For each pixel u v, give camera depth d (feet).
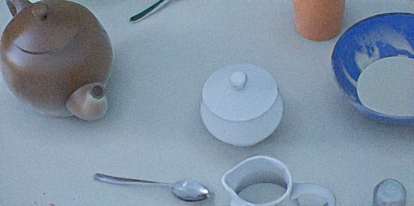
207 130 3.649
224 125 3.420
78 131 3.706
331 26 3.809
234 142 3.464
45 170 3.601
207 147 3.598
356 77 3.682
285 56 3.848
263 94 3.429
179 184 3.475
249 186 3.290
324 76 3.763
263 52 3.873
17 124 3.757
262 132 3.443
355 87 3.654
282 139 3.588
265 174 3.224
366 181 3.432
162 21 4.038
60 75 3.485
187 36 3.969
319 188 3.085
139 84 3.828
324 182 3.448
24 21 3.527
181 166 3.554
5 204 3.518
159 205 3.453
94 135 3.686
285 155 3.540
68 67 3.483
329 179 3.454
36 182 3.569
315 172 3.479
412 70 3.688
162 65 3.881
